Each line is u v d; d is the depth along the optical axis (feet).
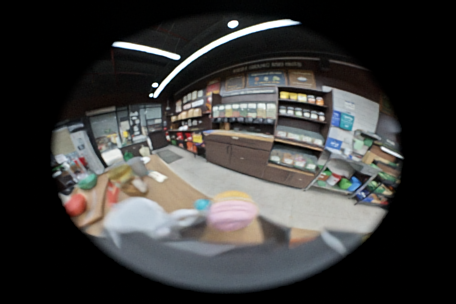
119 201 0.274
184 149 9.162
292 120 3.451
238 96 4.405
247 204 0.235
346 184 1.324
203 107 6.412
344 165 2.035
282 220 1.744
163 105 7.709
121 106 3.344
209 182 4.284
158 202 0.463
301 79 1.775
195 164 6.152
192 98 6.552
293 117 3.160
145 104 5.718
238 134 3.919
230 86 4.235
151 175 0.744
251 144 3.762
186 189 0.693
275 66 1.935
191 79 5.414
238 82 3.797
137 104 4.816
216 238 0.249
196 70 4.496
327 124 1.898
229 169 5.570
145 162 1.060
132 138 3.573
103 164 2.973
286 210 2.168
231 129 5.924
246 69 2.881
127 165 0.401
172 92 7.576
